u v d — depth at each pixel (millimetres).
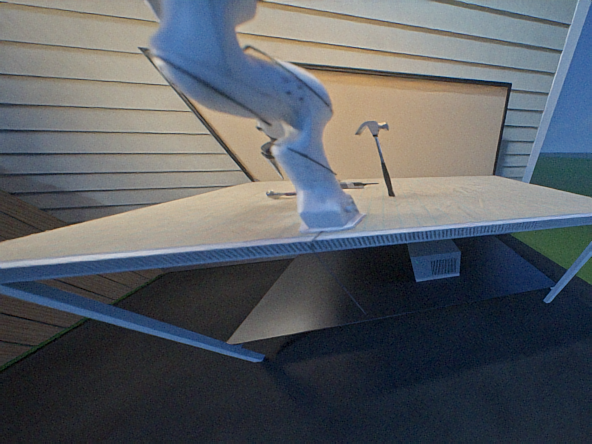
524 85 1269
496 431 715
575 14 1075
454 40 1035
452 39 1031
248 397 809
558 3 1032
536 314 1229
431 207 693
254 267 1701
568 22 1095
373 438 696
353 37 937
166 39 254
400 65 1052
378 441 689
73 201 1119
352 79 989
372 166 1327
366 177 1373
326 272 1282
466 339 1064
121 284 1331
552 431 716
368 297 1067
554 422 740
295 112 372
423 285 1164
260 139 1081
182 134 1035
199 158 1124
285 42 899
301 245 449
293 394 820
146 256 380
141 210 639
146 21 775
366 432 711
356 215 575
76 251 382
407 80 1041
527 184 1184
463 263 1394
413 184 1160
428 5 926
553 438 699
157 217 575
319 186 463
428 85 1077
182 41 258
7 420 736
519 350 1007
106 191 1127
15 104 838
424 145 1305
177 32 255
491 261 1422
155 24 784
